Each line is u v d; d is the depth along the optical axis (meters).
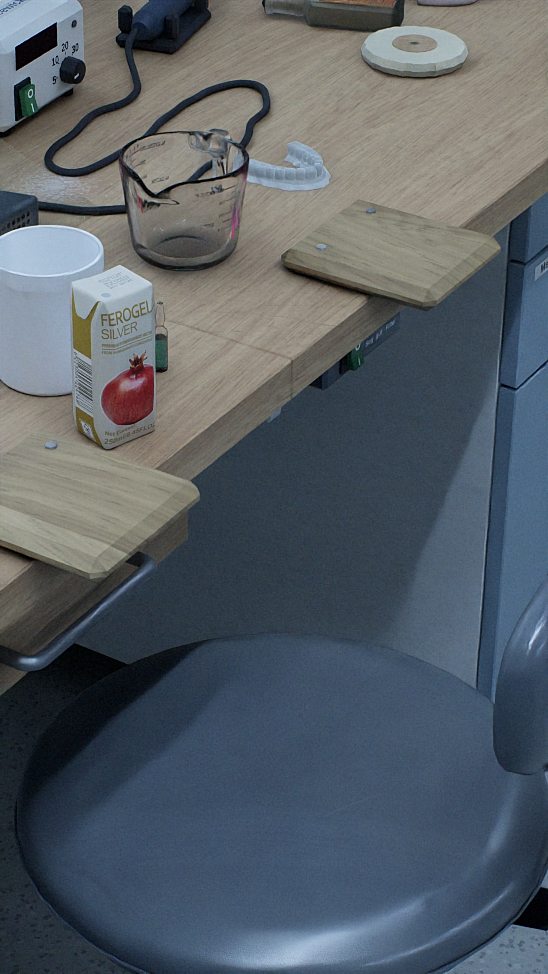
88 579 1.361
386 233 1.700
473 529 2.126
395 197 1.792
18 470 1.426
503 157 1.855
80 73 1.908
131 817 1.554
